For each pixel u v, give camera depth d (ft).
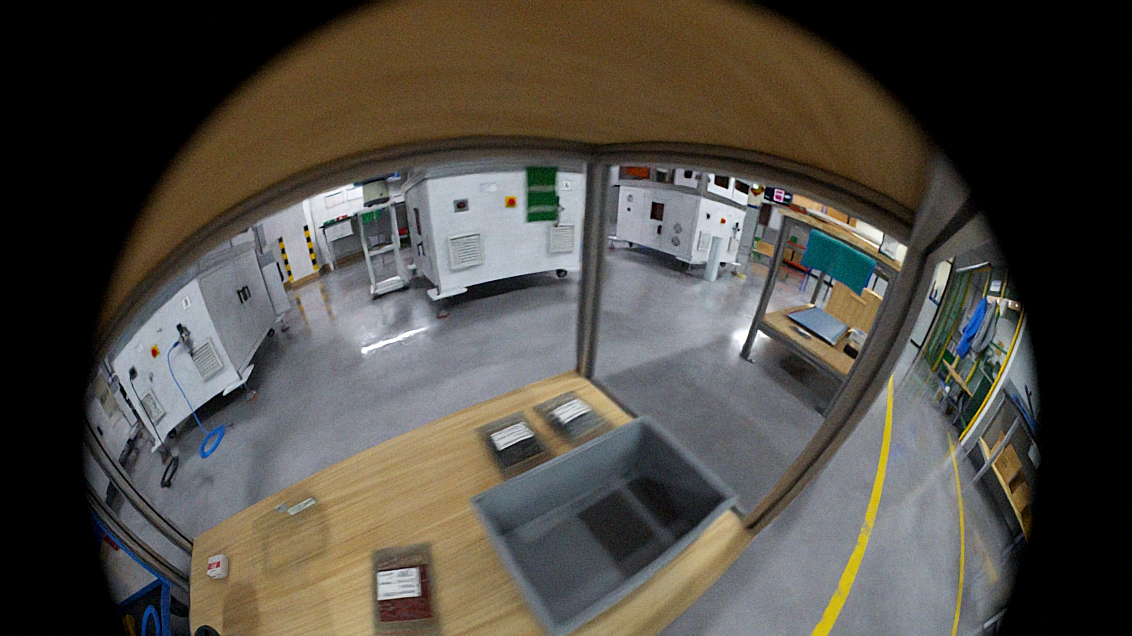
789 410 3.476
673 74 0.251
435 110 0.462
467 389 3.543
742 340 4.894
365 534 1.399
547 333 4.583
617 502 1.611
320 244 10.598
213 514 1.899
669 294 6.343
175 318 1.624
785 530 2.225
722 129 0.512
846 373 2.967
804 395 3.774
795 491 1.135
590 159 1.230
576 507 1.587
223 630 0.697
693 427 3.167
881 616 1.356
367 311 5.709
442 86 0.312
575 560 1.374
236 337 3.166
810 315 4.382
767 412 3.415
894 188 0.224
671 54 0.175
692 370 3.991
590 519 1.536
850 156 0.249
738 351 4.549
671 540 1.443
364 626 1.042
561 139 1.074
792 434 3.135
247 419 3.123
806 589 1.789
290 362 4.287
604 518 1.541
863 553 1.898
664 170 18.211
